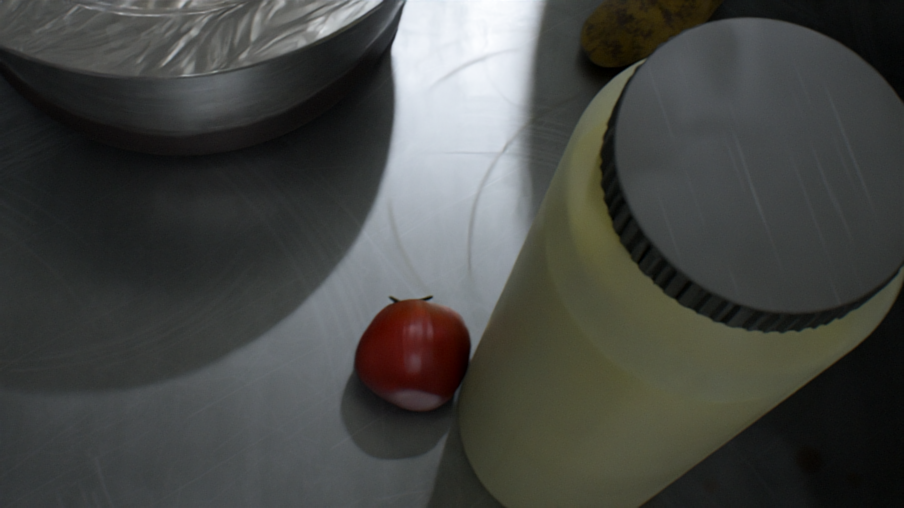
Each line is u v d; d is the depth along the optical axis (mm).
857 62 430
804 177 412
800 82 426
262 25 638
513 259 762
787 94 424
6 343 726
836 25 839
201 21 638
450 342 692
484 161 787
